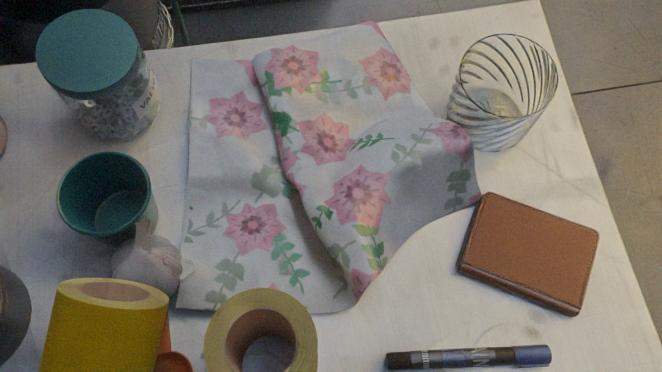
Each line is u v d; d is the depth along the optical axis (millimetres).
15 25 820
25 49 878
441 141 591
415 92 665
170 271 549
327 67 656
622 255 606
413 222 603
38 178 626
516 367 567
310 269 587
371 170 578
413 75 674
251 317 487
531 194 627
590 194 627
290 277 582
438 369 566
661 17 1784
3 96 657
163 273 545
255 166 620
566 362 570
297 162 617
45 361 479
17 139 640
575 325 582
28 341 571
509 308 586
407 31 693
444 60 681
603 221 618
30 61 914
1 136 626
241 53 681
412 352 558
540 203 623
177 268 553
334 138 636
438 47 686
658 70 1724
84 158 558
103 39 571
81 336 465
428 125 616
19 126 645
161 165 632
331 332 576
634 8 1794
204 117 644
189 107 656
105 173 586
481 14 702
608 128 1662
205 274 567
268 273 580
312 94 642
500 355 556
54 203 617
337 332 576
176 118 651
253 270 579
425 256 602
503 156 641
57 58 563
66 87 553
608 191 1599
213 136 631
